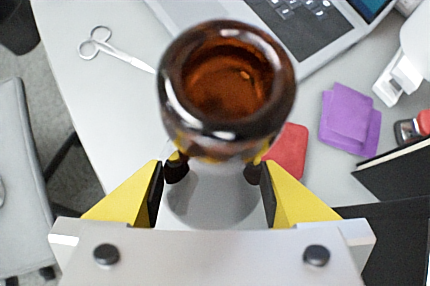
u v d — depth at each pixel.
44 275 0.886
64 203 1.024
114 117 0.347
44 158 1.058
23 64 1.146
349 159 0.344
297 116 0.354
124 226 0.089
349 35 0.366
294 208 0.107
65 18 0.378
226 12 0.365
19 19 0.956
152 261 0.061
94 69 0.360
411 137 0.344
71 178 1.046
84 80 0.357
